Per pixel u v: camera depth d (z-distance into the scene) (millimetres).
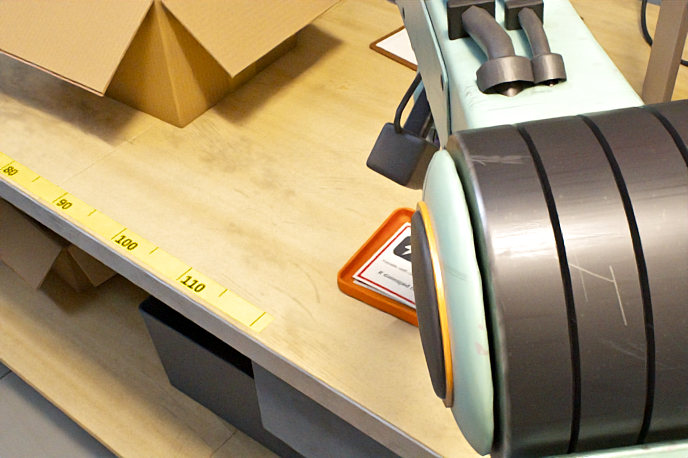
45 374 1545
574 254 144
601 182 149
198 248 843
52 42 921
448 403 168
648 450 153
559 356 144
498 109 188
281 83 1055
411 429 675
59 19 927
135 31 880
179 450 1411
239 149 960
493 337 149
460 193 155
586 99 187
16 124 1021
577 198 147
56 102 1051
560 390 146
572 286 143
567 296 144
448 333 157
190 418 1457
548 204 149
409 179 399
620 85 190
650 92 908
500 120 184
